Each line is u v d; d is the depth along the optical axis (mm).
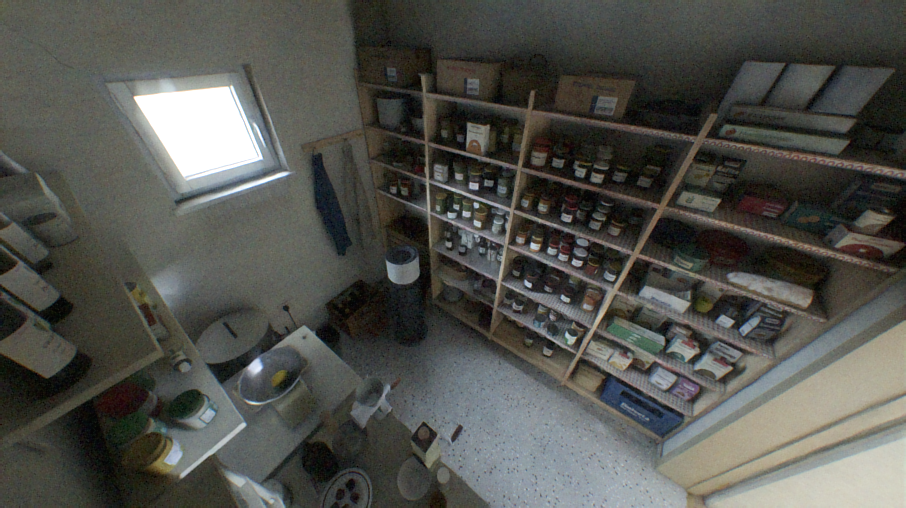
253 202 1718
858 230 924
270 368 1171
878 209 904
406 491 1032
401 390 2175
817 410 1080
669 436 1806
